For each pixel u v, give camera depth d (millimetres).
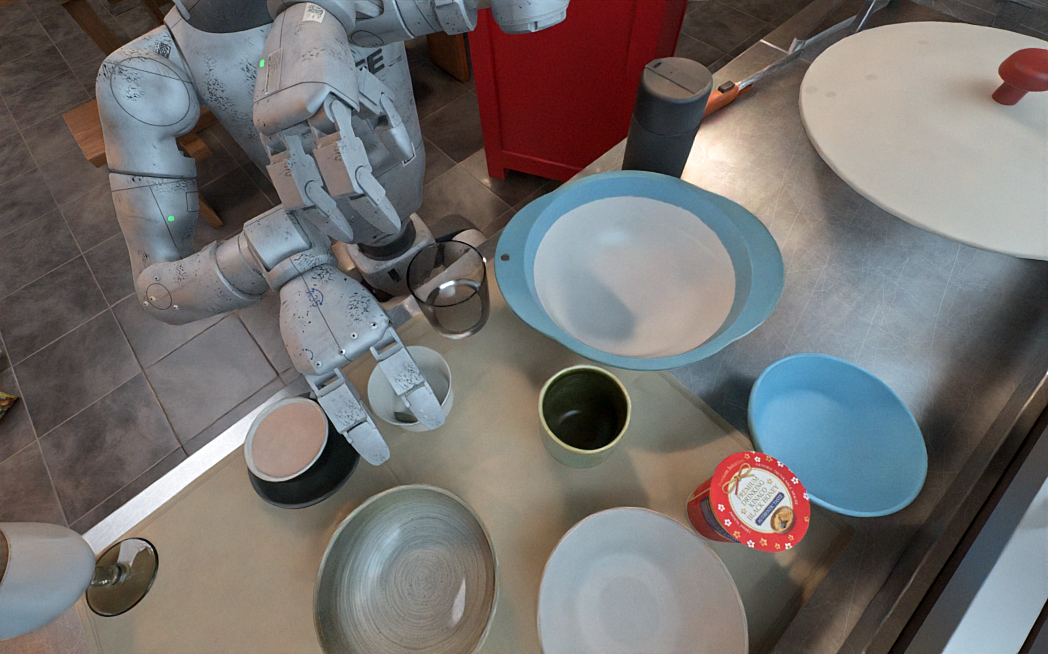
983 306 515
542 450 466
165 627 411
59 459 1385
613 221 561
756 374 492
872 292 531
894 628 357
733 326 426
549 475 454
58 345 1580
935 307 517
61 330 1608
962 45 392
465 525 413
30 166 2036
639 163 551
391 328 389
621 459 457
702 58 2125
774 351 503
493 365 514
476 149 1923
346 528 382
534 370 508
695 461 452
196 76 398
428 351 460
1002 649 270
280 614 411
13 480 1362
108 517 460
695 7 2325
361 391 508
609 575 403
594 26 1205
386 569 413
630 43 1197
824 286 538
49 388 1502
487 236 1698
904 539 411
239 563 432
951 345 495
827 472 431
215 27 390
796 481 336
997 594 283
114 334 1588
